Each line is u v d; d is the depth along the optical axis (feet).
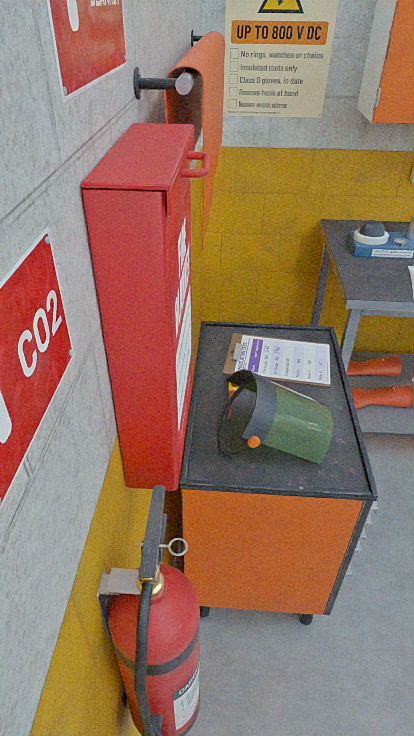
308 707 4.777
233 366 4.963
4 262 1.108
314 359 5.059
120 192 1.600
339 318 8.517
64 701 1.726
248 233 7.648
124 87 2.167
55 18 1.324
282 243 7.713
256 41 6.050
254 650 5.188
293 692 4.879
